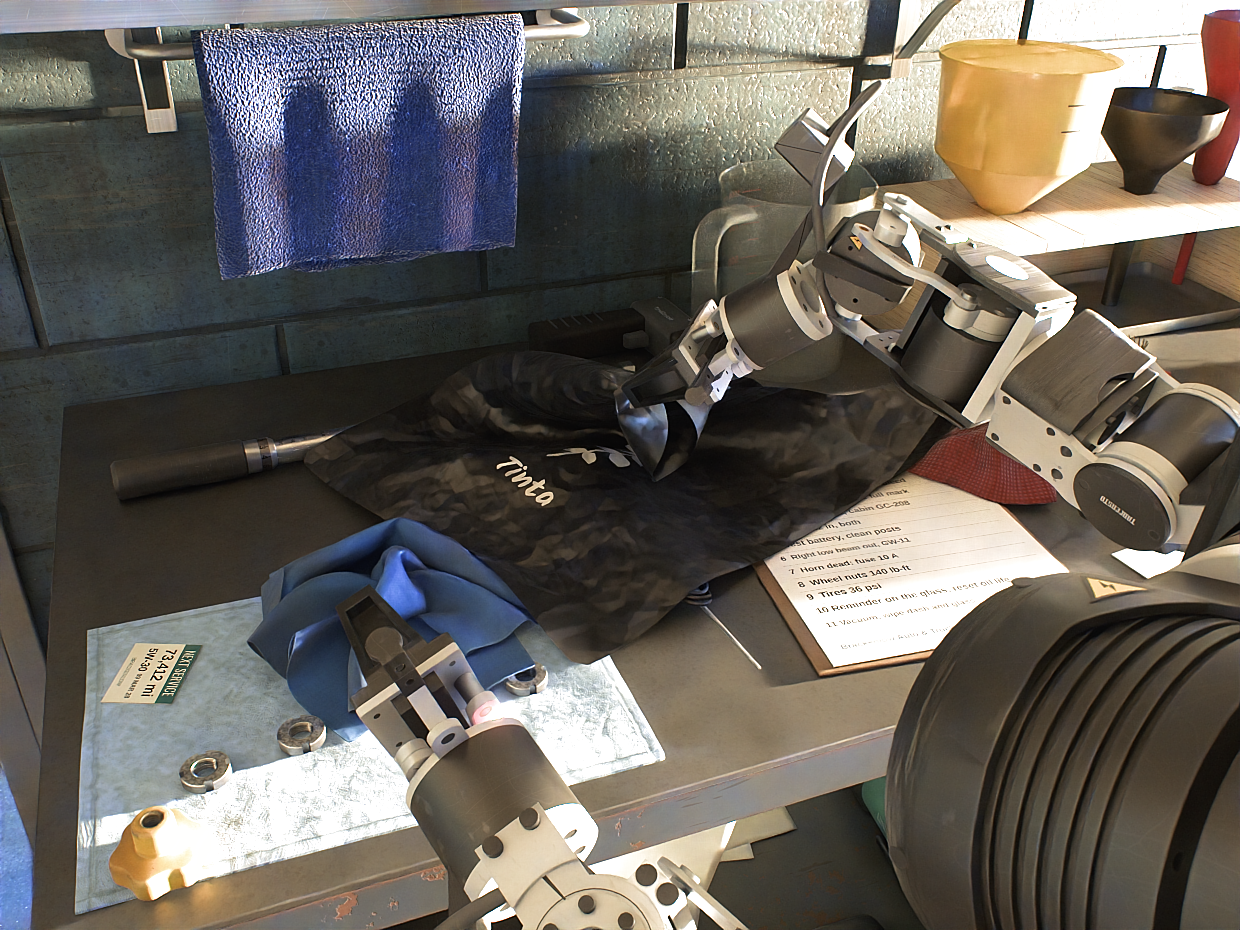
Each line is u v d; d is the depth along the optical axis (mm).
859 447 939
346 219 934
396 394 1067
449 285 1119
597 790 649
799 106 1165
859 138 1210
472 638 742
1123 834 221
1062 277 1320
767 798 688
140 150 957
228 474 916
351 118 899
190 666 729
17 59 892
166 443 981
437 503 869
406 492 879
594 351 1130
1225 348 1190
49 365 1016
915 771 260
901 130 1224
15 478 1054
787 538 861
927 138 1241
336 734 681
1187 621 256
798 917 1348
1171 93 1211
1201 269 1303
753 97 1141
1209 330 1230
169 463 895
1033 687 251
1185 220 1128
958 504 911
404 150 930
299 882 591
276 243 925
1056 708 244
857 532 873
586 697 713
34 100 910
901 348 710
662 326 1115
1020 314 688
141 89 930
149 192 976
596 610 781
